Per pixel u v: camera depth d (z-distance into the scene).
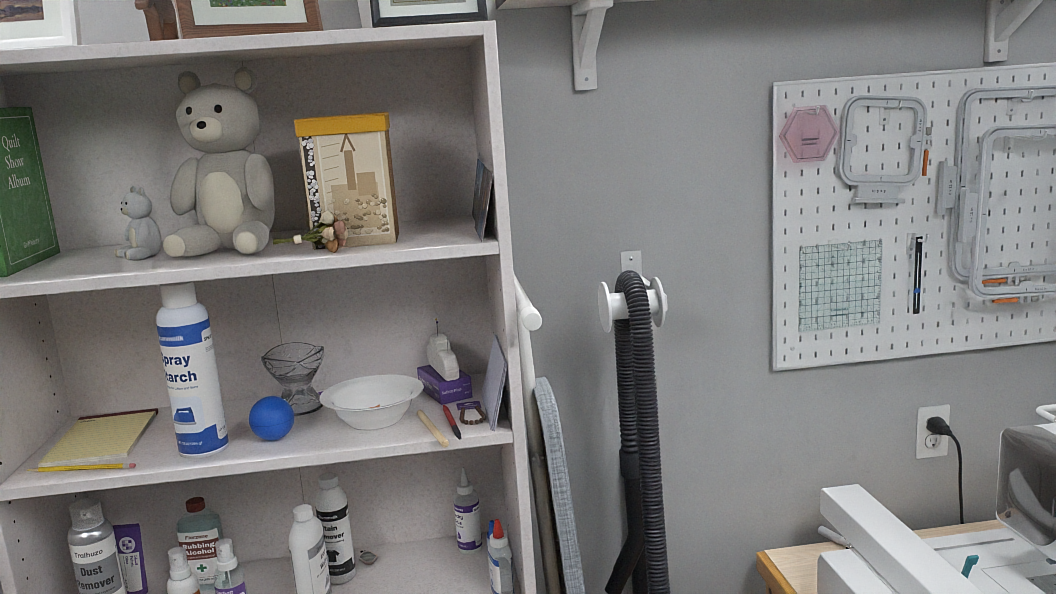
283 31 1.269
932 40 1.630
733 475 1.788
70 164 1.469
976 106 1.650
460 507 1.616
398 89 1.510
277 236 1.482
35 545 1.385
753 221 1.667
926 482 1.852
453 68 1.513
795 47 1.600
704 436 1.759
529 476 1.729
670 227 1.648
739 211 1.659
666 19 1.558
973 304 1.745
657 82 1.582
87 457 1.352
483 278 1.607
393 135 1.526
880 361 1.771
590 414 1.715
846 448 1.807
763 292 1.703
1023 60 1.663
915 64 1.637
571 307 1.659
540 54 1.544
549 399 1.406
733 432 1.765
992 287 1.678
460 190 1.564
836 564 1.533
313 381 1.610
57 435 1.476
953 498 1.870
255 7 1.261
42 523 1.416
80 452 1.373
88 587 1.398
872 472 1.829
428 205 1.562
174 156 1.487
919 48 1.631
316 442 1.370
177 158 1.489
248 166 1.310
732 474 1.787
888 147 1.646
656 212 1.638
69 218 1.488
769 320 1.719
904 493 1.851
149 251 1.346
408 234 1.409
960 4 1.621
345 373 1.614
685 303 1.687
